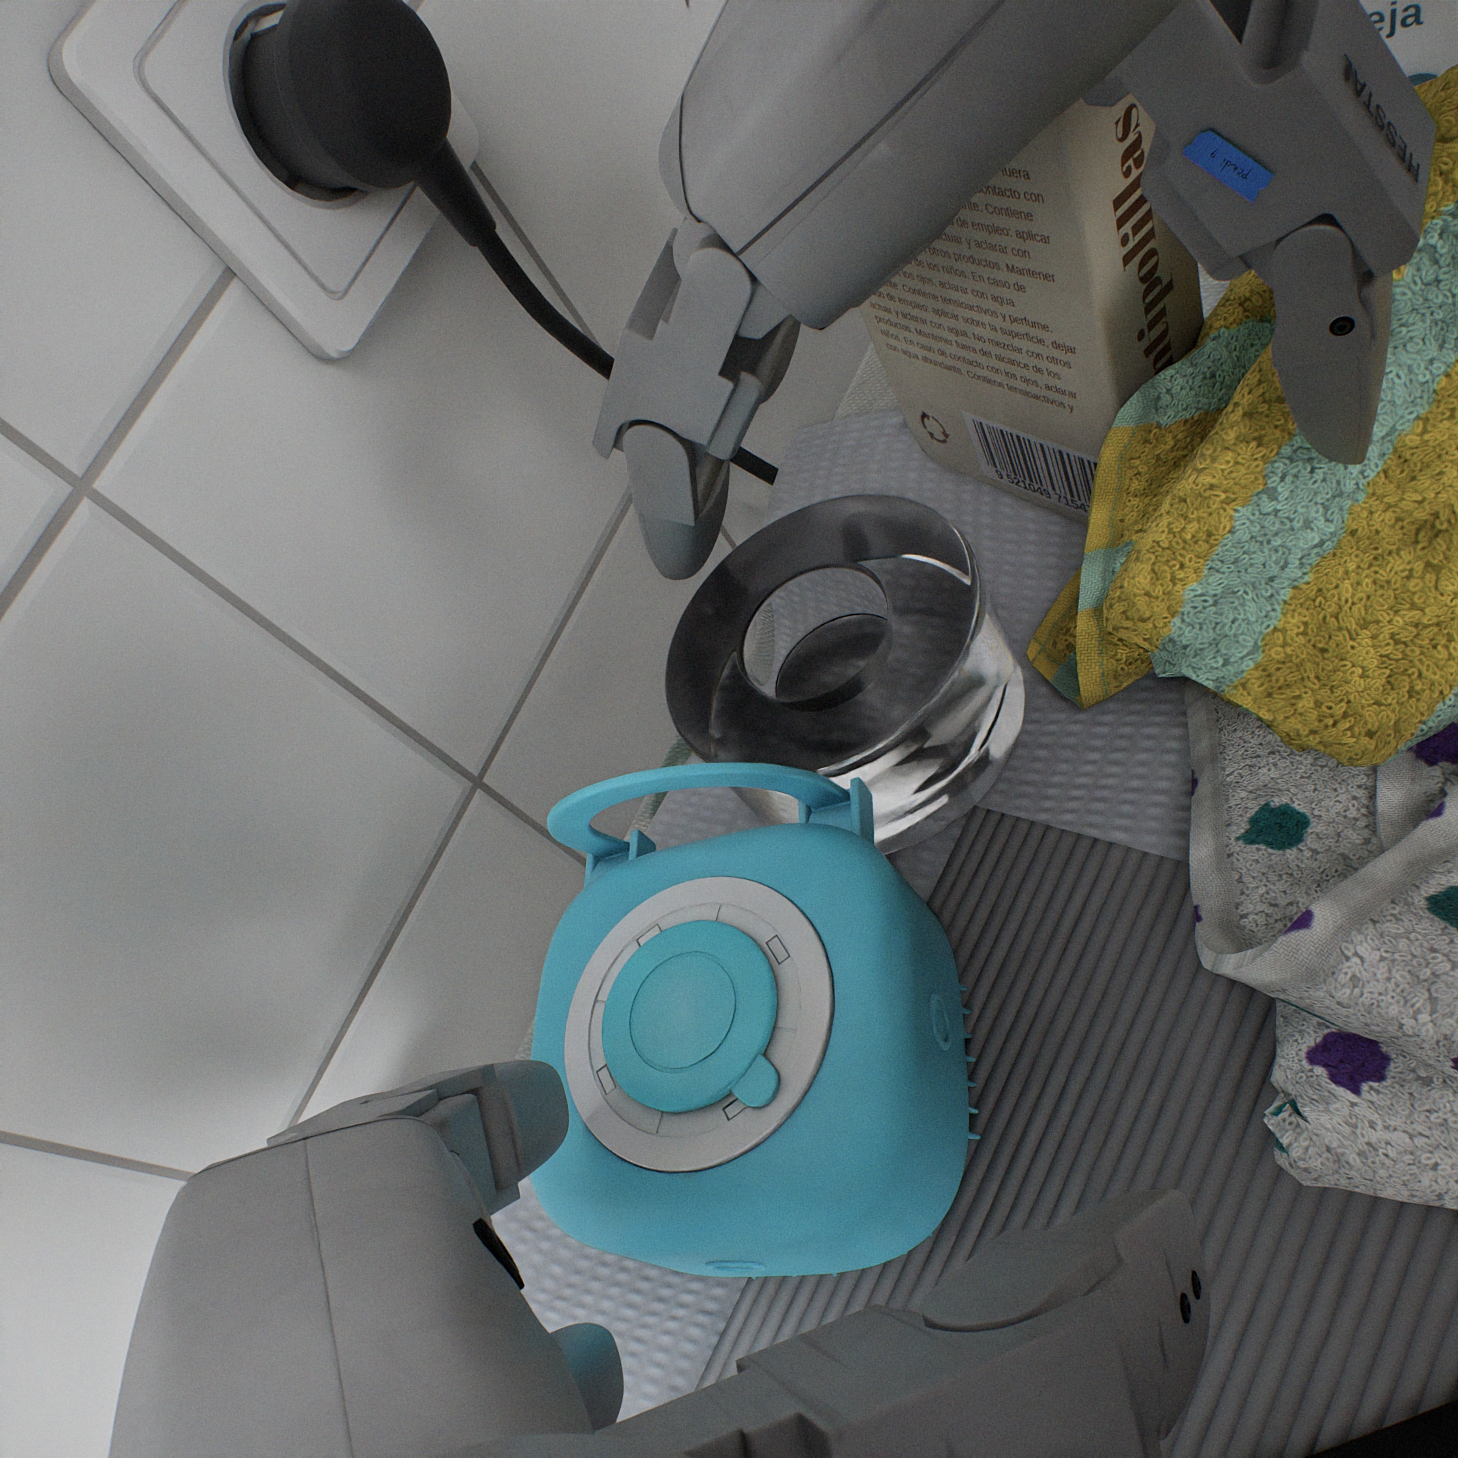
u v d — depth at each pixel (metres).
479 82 0.313
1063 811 0.284
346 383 0.302
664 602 0.429
